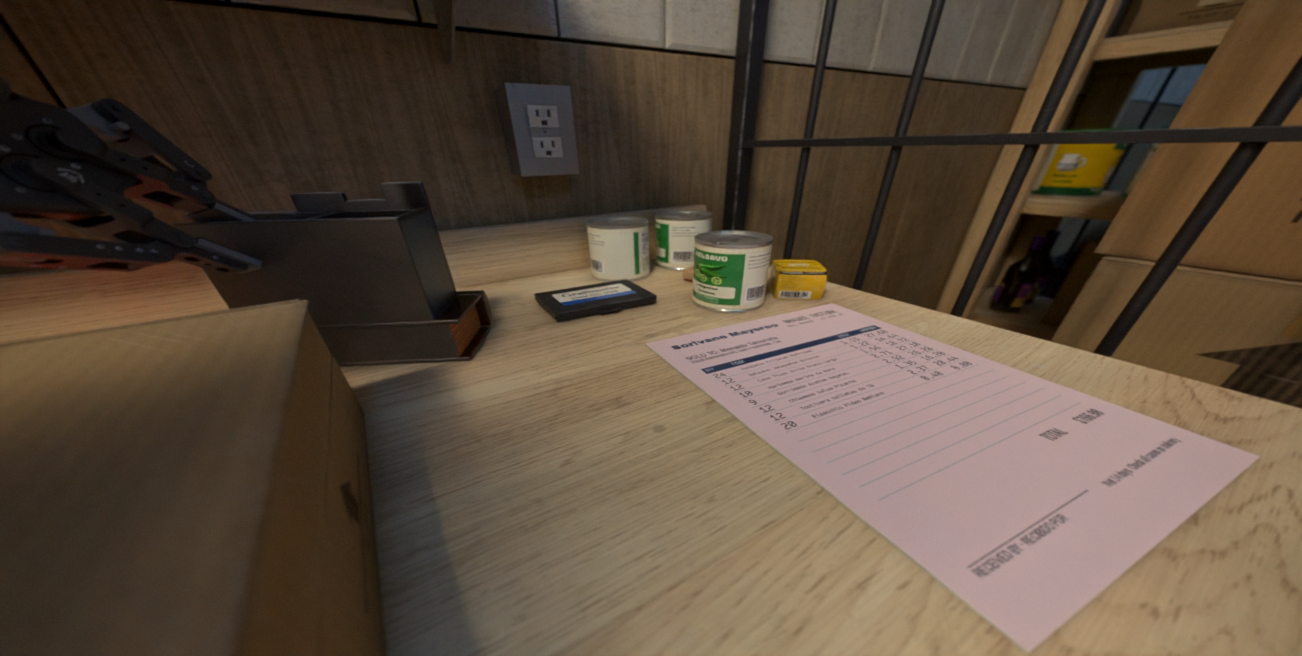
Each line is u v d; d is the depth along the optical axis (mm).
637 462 230
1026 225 1401
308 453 144
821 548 179
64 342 184
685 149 622
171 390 145
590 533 188
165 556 85
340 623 117
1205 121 390
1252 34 357
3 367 163
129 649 69
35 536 90
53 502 99
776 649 144
